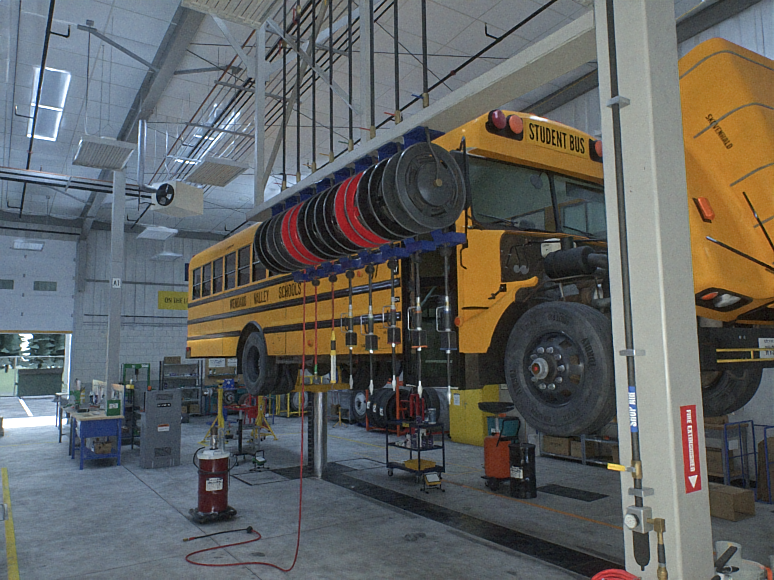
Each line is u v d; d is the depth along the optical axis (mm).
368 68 4067
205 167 9466
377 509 7458
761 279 3701
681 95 3890
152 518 7186
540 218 11899
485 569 5341
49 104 11295
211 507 7013
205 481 7047
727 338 3925
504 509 7374
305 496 8198
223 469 7138
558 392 4370
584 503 7611
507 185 7900
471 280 5237
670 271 2124
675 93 2265
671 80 2258
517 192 7905
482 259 5230
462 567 5399
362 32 4110
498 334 5147
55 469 10454
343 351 6951
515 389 4742
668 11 2296
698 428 2125
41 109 11473
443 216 3442
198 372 19828
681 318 2134
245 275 10290
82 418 10466
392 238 3743
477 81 2958
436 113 3235
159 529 6723
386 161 3616
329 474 9689
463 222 5287
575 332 4289
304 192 4703
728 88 3701
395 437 13877
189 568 5471
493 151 5435
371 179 3536
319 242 4287
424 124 3367
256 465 10569
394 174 3439
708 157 3864
